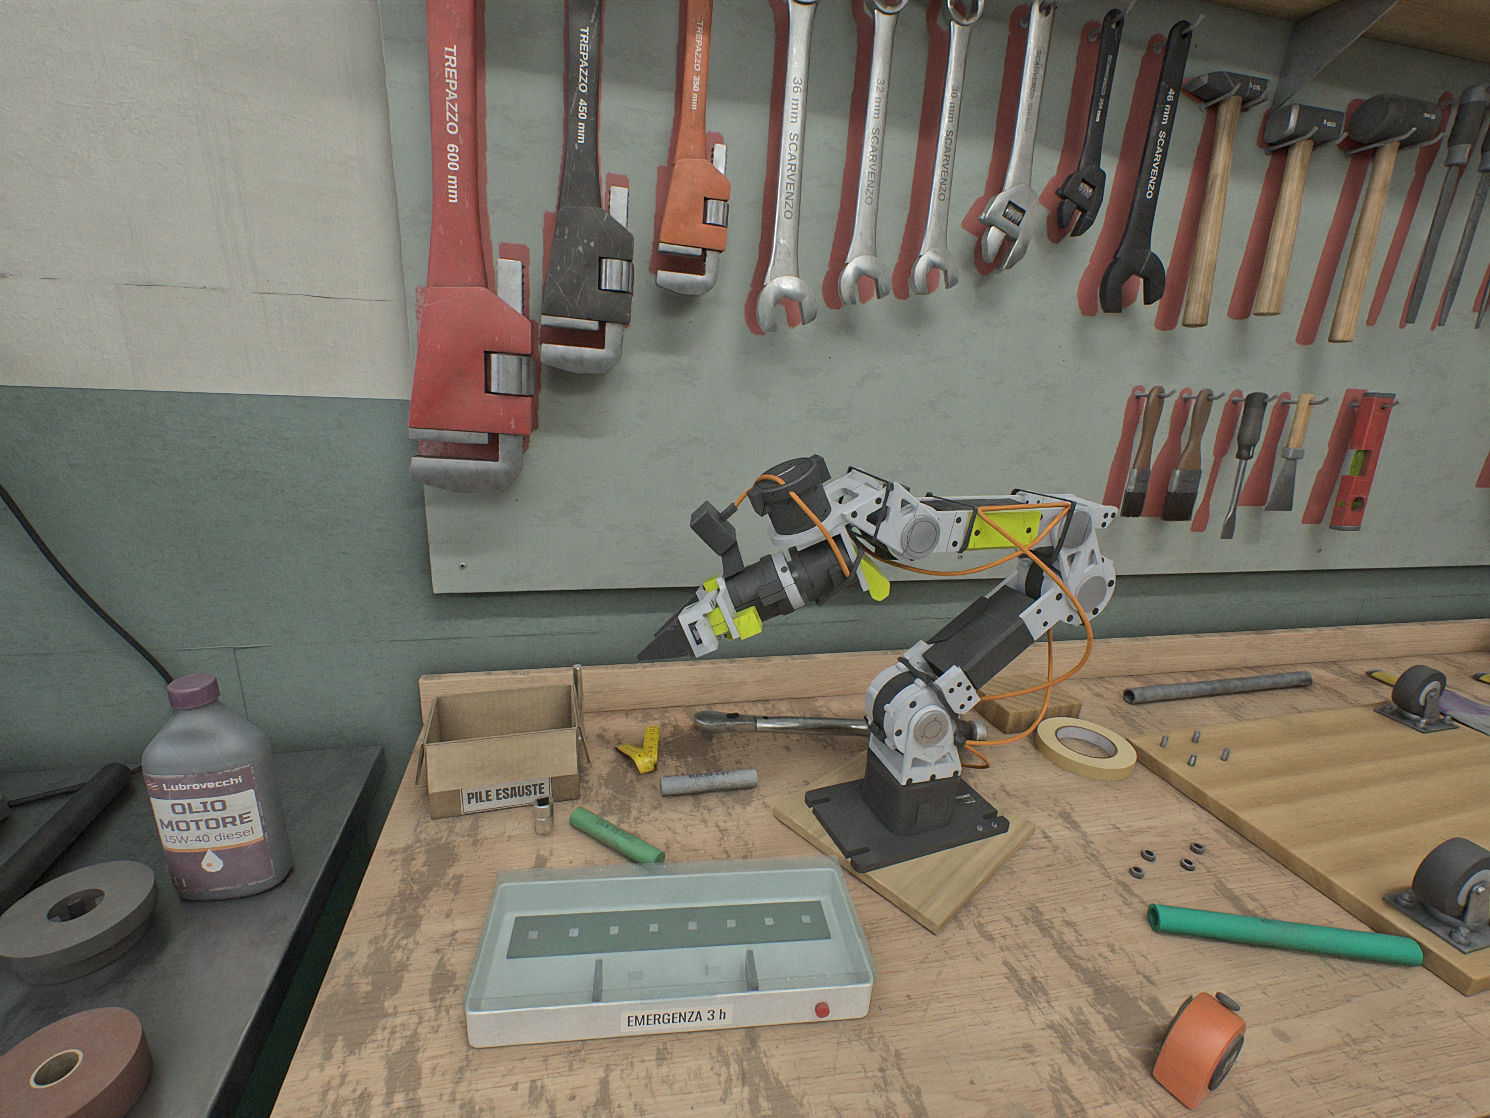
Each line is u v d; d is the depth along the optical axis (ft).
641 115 2.488
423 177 2.397
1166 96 2.764
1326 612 4.340
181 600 2.772
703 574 3.137
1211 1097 1.697
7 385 2.413
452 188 2.272
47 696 2.771
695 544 3.080
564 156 2.338
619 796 2.673
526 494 2.835
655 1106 1.603
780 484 1.906
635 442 2.869
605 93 2.440
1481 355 3.784
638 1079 1.659
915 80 2.661
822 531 1.913
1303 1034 1.873
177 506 2.658
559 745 2.515
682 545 3.067
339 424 2.695
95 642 2.749
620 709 3.278
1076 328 3.165
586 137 2.322
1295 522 3.871
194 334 2.488
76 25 2.154
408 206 2.415
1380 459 3.864
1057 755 3.041
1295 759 3.072
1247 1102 1.690
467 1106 1.580
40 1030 1.693
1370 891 2.306
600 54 2.398
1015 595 2.412
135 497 2.616
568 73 2.265
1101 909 2.261
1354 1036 1.876
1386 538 4.081
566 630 3.196
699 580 3.142
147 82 2.236
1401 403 3.765
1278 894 2.373
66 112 2.214
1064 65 2.771
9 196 2.249
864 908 2.207
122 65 2.208
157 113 2.266
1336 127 2.986
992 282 3.000
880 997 1.907
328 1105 1.565
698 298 2.740
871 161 2.567
